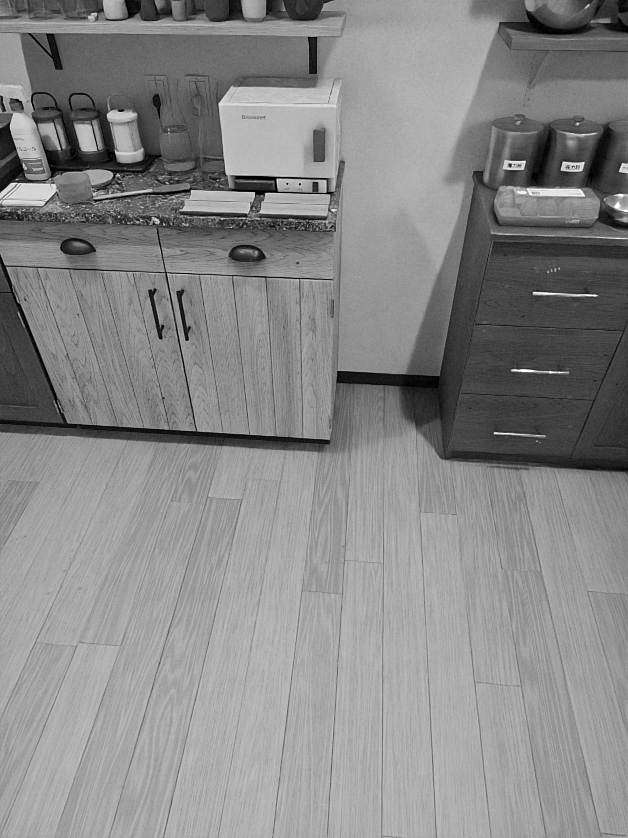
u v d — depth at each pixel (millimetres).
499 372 1819
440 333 2250
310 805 1339
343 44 1638
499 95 1687
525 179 1694
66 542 1873
